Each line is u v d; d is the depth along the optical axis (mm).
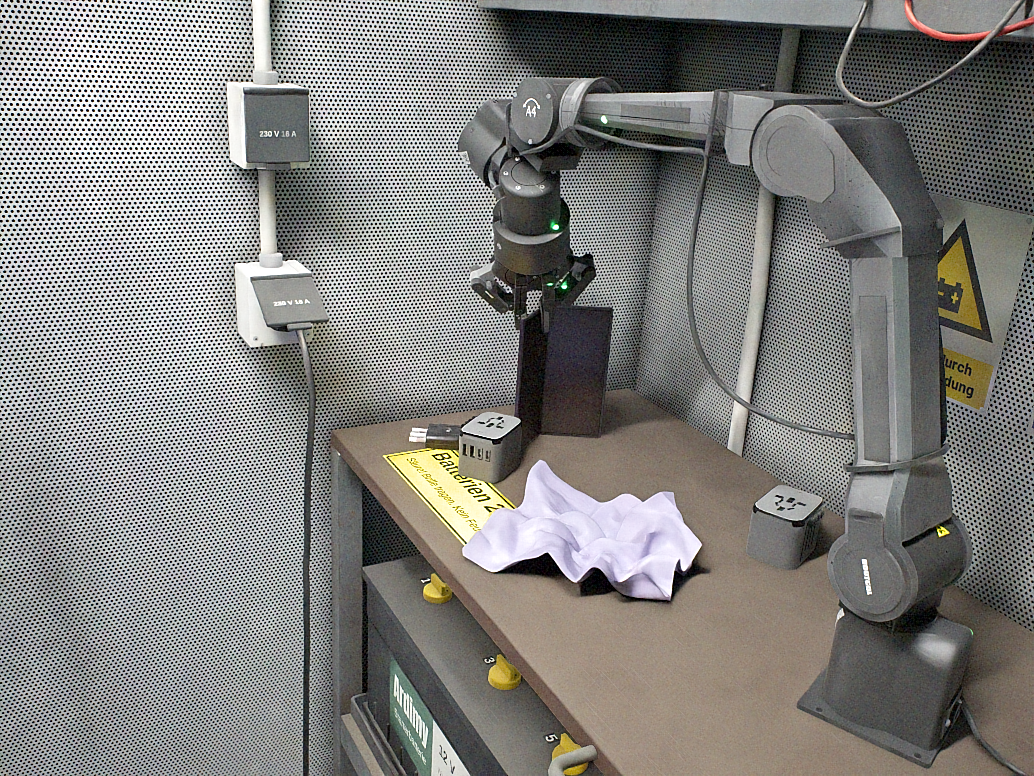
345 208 1056
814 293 1026
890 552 635
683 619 810
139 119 929
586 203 1198
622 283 1266
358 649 1220
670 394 1270
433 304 1146
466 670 997
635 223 1243
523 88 841
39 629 1056
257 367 1071
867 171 609
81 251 945
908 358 623
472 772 947
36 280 935
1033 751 684
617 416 1219
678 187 1204
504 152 894
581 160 1174
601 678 731
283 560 1170
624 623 799
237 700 1208
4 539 1005
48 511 1017
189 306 1013
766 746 672
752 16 682
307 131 946
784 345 1075
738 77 1088
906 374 625
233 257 1017
